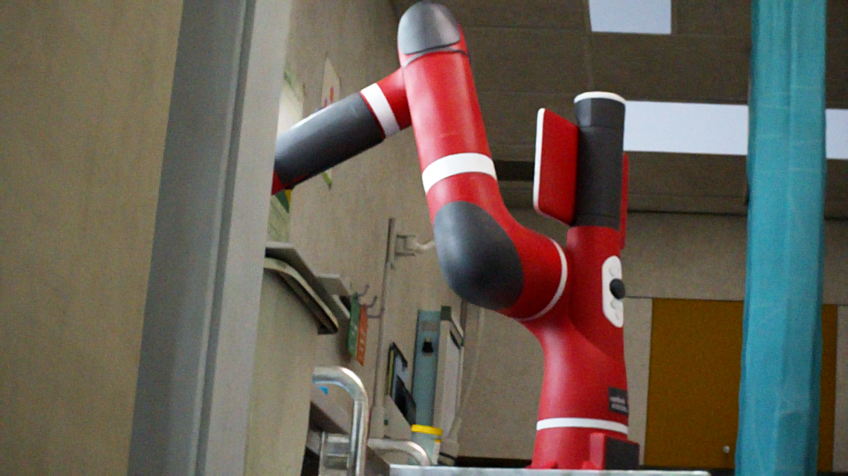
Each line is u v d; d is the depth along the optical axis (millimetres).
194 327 1117
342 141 2768
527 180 7003
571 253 2577
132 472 1097
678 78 5753
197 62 1168
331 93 4479
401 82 2773
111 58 949
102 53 933
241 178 1167
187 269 1128
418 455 2969
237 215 1160
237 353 1174
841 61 5449
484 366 7252
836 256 7139
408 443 2977
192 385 1106
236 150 1159
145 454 1099
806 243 3129
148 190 1027
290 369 1392
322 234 4444
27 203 833
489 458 7327
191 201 1141
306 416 1465
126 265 991
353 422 2315
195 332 1116
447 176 2499
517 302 2506
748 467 3080
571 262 2572
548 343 2561
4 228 804
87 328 927
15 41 807
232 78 1161
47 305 865
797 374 3050
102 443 957
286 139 2779
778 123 3261
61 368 888
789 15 3315
